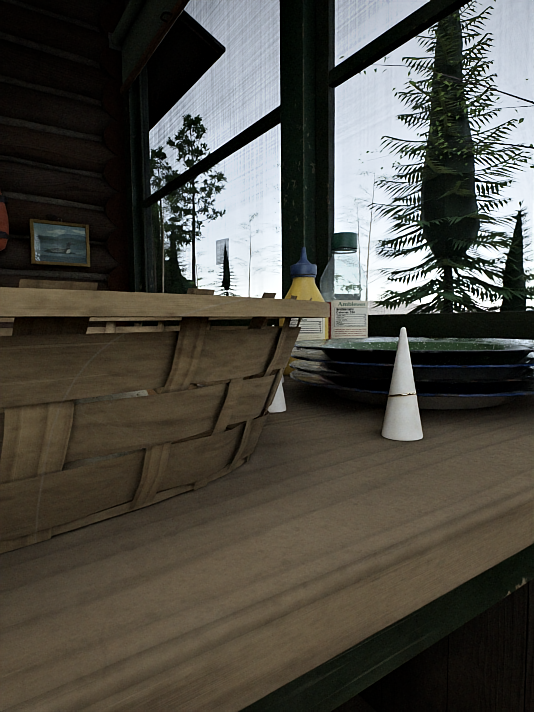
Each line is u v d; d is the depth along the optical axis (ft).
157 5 5.373
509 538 0.604
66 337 0.432
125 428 0.520
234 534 0.517
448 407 1.184
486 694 2.377
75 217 6.669
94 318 1.209
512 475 0.702
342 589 0.431
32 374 0.424
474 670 2.428
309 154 3.433
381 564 0.467
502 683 2.300
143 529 0.531
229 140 4.528
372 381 1.222
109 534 0.520
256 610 0.387
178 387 0.553
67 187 6.595
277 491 0.646
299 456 0.812
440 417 1.123
